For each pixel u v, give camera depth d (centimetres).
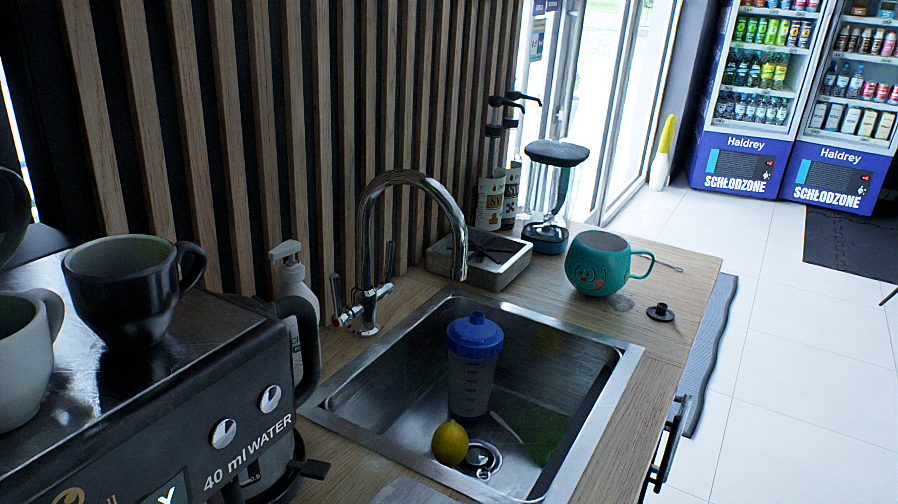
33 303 30.7
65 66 55.8
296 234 89.4
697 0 408.9
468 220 141.5
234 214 77.5
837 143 415.8
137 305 34.7
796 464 204.0
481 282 117.7
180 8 63.1
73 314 40.0
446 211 85.0
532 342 110.8
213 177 74.4
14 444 29.5
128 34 59.0
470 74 123.4
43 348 29.9
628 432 84.2
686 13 414.9
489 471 98.1
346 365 93.6
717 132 433.9
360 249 95.6
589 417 86.2
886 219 429.1
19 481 27.8
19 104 56.1
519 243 128.9
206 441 36.8
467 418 108.0
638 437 83.4
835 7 396.0
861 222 420.2
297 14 77.8
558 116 246.5
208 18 67.8
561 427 108.7
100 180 60.5
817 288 324.0
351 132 94.2
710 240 374.1
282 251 79.2
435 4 107.5
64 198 59.0
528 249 125.8
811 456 207.9
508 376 116.0
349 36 87.8
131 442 31.8
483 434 105.9
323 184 91.6
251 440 40.7
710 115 430.0
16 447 29.3
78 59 55.5
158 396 33.7
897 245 386.2
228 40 69.5
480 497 72.1
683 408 138.8
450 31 114.4
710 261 136.5
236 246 79.4
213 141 73.0
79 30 54.9
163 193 67.4
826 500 190.3
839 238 390.7
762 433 217.2
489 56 130.3
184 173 70.6
